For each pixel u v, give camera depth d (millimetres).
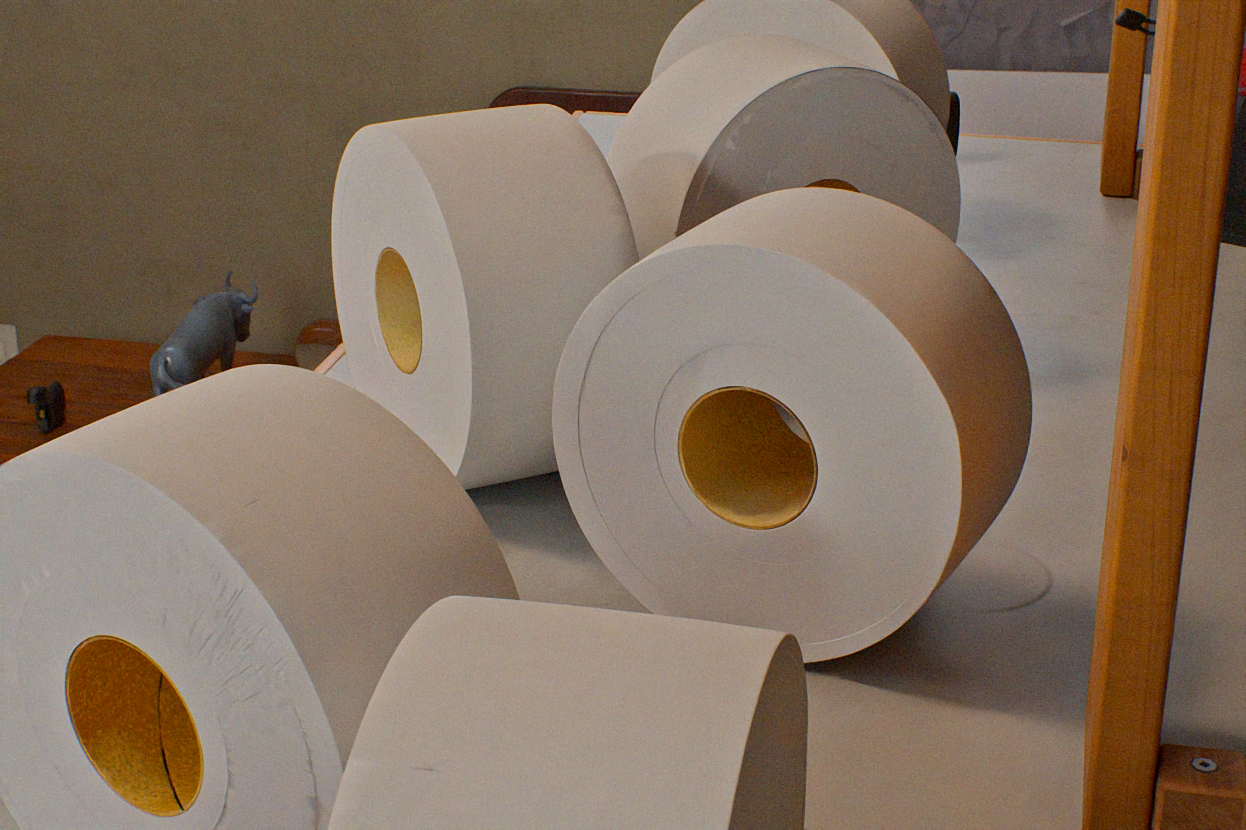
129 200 2668
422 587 494
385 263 810
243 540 469
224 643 477
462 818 365
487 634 403
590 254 752
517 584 741
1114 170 1196
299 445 501
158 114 2612
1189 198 513
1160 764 584
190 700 492
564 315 748
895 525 647
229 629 474
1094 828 588
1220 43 497
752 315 645
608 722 377
